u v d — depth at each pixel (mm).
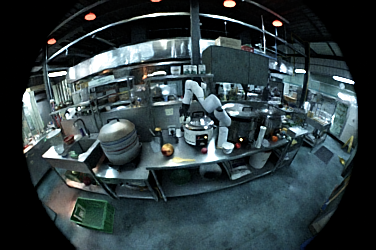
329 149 1564
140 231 819
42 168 840
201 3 1266
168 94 3817
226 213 1073
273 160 1590
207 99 666
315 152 1672
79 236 418
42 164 870
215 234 826
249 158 1739
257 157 1420
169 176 1492
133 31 2353
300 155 1758
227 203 1211
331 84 1953
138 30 2375
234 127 1085
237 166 1350
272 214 880
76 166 827
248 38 2883
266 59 1314
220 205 1198
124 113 1353
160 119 1479
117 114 1338
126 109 1331
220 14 1983
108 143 868
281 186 1240
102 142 865
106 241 550
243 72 1386
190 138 1136
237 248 609
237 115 1016
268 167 1470
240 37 2884
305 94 2273
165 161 976
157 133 1288
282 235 554
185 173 1548
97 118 1294
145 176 999
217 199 1292
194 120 1103
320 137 1885
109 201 1110
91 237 502
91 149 985
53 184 884
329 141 1879
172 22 2533
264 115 1193
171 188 1300
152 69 5662
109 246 506
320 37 944
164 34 3121
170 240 767
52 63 1590
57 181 1000
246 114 993
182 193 1230
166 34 3145
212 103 652
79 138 1195
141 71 5588
